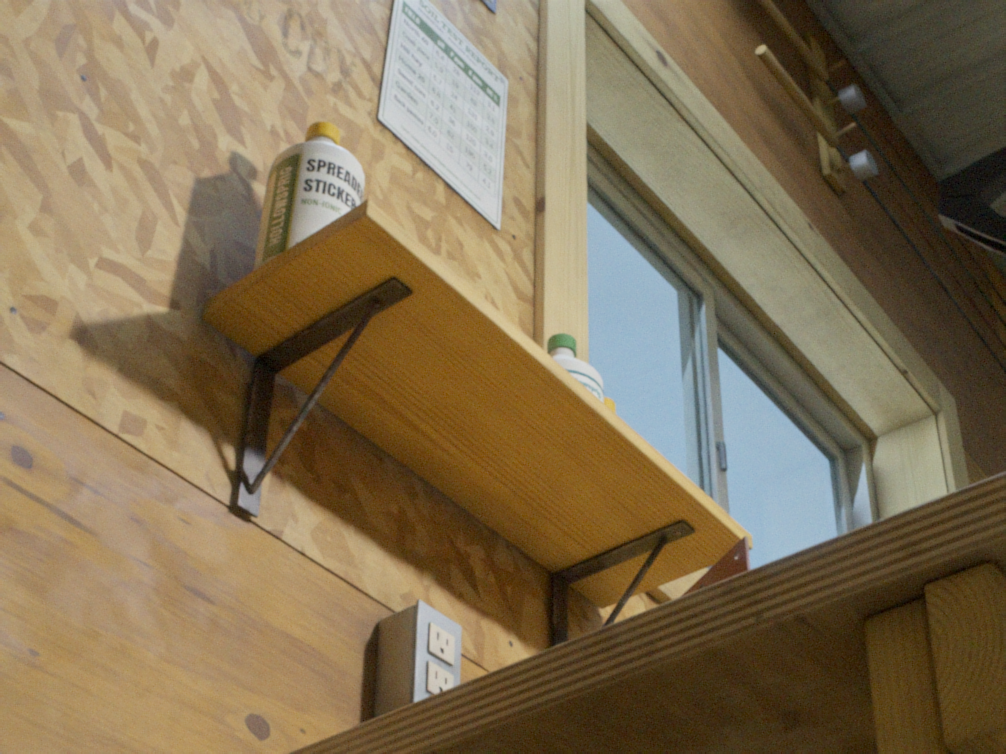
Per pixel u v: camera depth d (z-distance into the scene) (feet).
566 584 5.601
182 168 4.446
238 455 4.342
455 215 5.719
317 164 4.437
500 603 5.263
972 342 11.694
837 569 2.591
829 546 2.618
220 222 4.536
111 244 4.107
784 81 9.179
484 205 5.898
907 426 10.316
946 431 10.139
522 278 6.017
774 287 9.135
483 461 4.978
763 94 9.249
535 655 2.929
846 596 2.565
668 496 5.175
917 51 11.265
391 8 5.746
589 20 7.373
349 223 4.038
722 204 8.529
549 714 2.887
